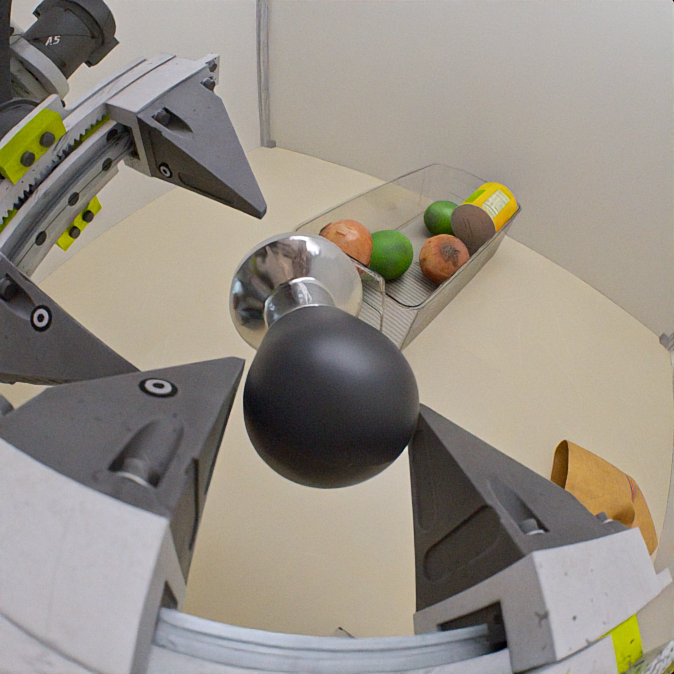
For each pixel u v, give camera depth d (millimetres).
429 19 365
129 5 274
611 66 241
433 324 435
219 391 69
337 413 66
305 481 74
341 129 640
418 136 555
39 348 73
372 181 668
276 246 127
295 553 264
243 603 229
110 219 543
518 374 392
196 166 106
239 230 541
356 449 68
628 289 460
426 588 59
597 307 484
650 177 314
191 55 456
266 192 622
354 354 71
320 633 216
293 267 128
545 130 399
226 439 329
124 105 88
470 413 359
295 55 550
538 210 505
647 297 436
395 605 235
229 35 483
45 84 96
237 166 112
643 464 304
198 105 103
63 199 89
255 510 287
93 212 123
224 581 241
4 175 66
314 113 645
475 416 357
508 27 304
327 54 516
